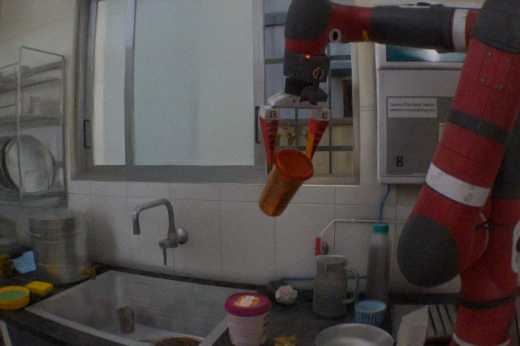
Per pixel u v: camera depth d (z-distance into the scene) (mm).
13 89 1579
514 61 414
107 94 1532
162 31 1389
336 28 726
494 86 433
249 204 1281
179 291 1293
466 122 464
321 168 3136
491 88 436
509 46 411
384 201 1146
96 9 1514
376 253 1054
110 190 1454
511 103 430
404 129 917
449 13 603
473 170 467
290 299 1108
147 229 1415
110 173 1540
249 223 1287
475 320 614
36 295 1090
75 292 1175
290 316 1036
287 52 725
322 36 696
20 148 1393
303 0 672
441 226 506
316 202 1212
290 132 3187
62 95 1485
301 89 742
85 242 1315
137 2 1414
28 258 1408
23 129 1599
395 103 917
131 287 1358
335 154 3091
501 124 441
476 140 458
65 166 1522
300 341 885
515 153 580
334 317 1015
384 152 937
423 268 537
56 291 1149
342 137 3061
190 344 1106
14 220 1683
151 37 1406
